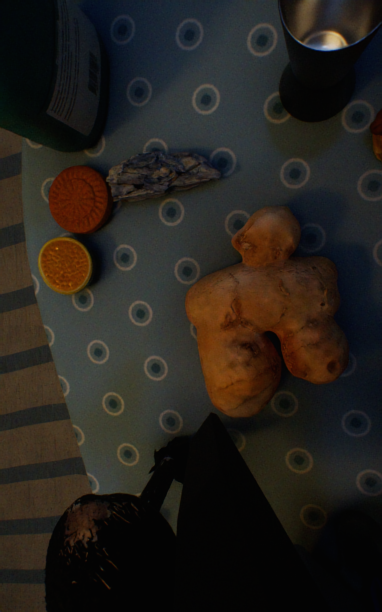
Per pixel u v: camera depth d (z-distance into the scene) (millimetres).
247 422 258
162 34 238
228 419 261
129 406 278
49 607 144
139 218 258
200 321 226
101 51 238
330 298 207
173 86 241
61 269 259
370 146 218
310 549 259
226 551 58
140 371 273
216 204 244
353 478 246
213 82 234
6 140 649
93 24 248
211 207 245
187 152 234
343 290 232
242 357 214
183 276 256
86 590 140
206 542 63
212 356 220
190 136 242
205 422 81
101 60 237
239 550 55
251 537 55
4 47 165
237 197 240
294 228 203
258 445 258
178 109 242
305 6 171
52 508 730
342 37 188
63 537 157
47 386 696
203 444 77
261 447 258
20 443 729
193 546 66
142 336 269
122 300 269
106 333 275
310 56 151
